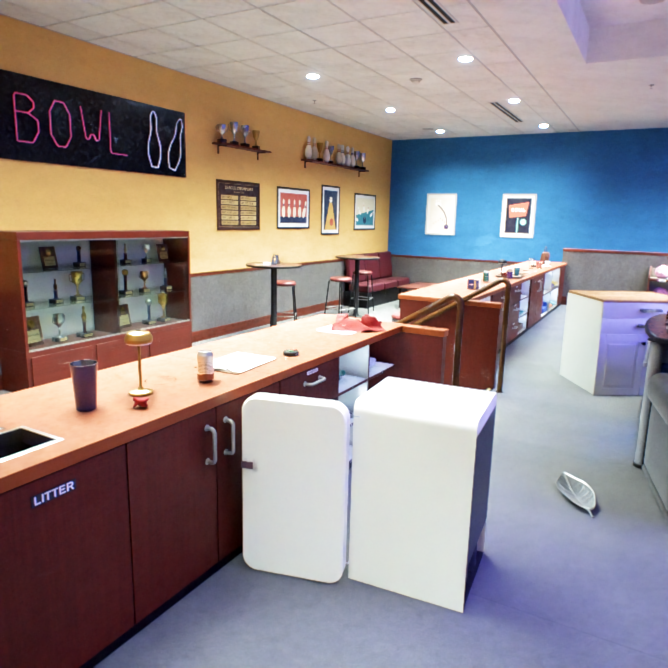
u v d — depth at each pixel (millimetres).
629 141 10083
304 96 8047
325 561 2113
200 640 1839
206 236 7580
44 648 1539
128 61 6193
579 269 9525
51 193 5596
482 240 11634
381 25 5018
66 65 5576
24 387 5206
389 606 2025
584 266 9480
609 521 2646
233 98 7723
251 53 5989
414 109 8782
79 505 1583
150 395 2023
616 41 5868
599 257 9346
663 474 2748
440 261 12143
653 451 2972
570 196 10694
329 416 2002
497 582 2176
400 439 1986
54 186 5615
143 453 1768
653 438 2996
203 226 7508
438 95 7755
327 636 1871
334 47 5719
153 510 1835
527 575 2224
